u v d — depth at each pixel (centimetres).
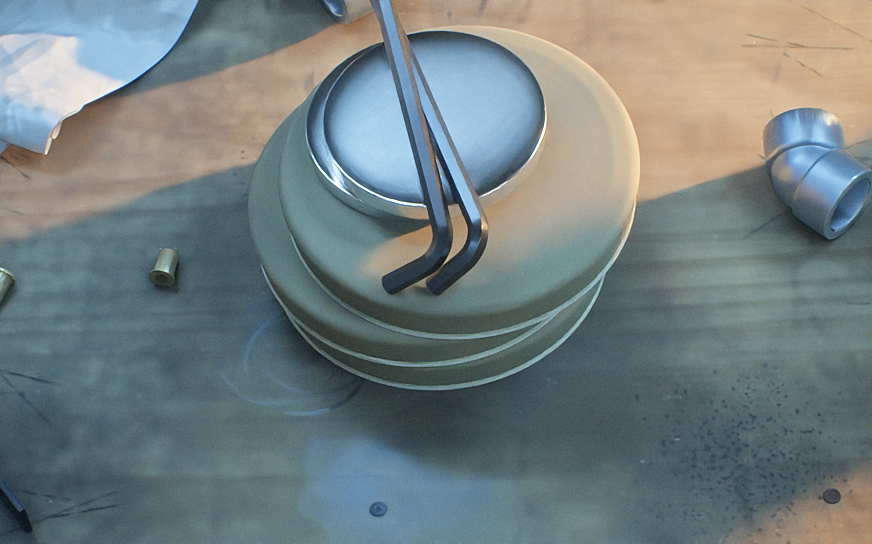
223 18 132.1
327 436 117.4
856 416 116.1
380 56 117.4
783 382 117.4
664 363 118.4
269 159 120.3
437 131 113.6
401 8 131.7
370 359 116.4
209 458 117.2
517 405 117.7
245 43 131.1
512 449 116.4
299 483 116.1
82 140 128.2
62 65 128.8
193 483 116.5
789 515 113.5
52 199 126.2
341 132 115.1
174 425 118.3
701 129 126.0
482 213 111.2
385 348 115.1
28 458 117.8
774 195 123.4
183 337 121.1
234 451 117.3
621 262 121.8
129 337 121.3
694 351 118.7
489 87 116.0
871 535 112.7
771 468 114.9
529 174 114.2
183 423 118.3
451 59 117.1
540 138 114.1
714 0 130.6
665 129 126.1
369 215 114.7
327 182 115.2
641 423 116.7
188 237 124.4
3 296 122.6
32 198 126.3
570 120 117.1
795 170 120.1
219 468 116.8
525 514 114.4
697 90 127.4
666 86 127.7
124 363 120.4
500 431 117.0
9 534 115.6
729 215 122.9
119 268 123.6
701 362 118.3
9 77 128.0
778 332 119.0
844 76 127.3
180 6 130.7
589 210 114.1
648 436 116.3
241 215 124.9
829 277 120.5
